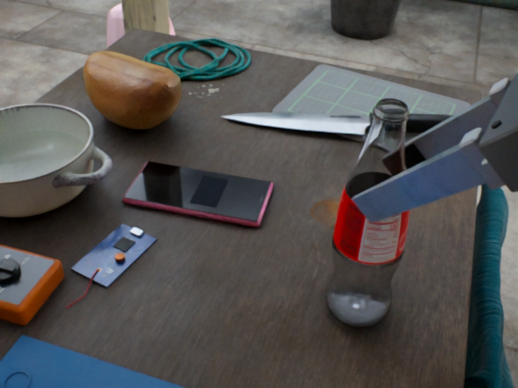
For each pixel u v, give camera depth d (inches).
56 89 31.86
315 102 31.51
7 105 88.77
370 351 18.87
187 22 116.96
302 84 33.11
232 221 23.44
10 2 122.14
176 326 19.39
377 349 18.94
